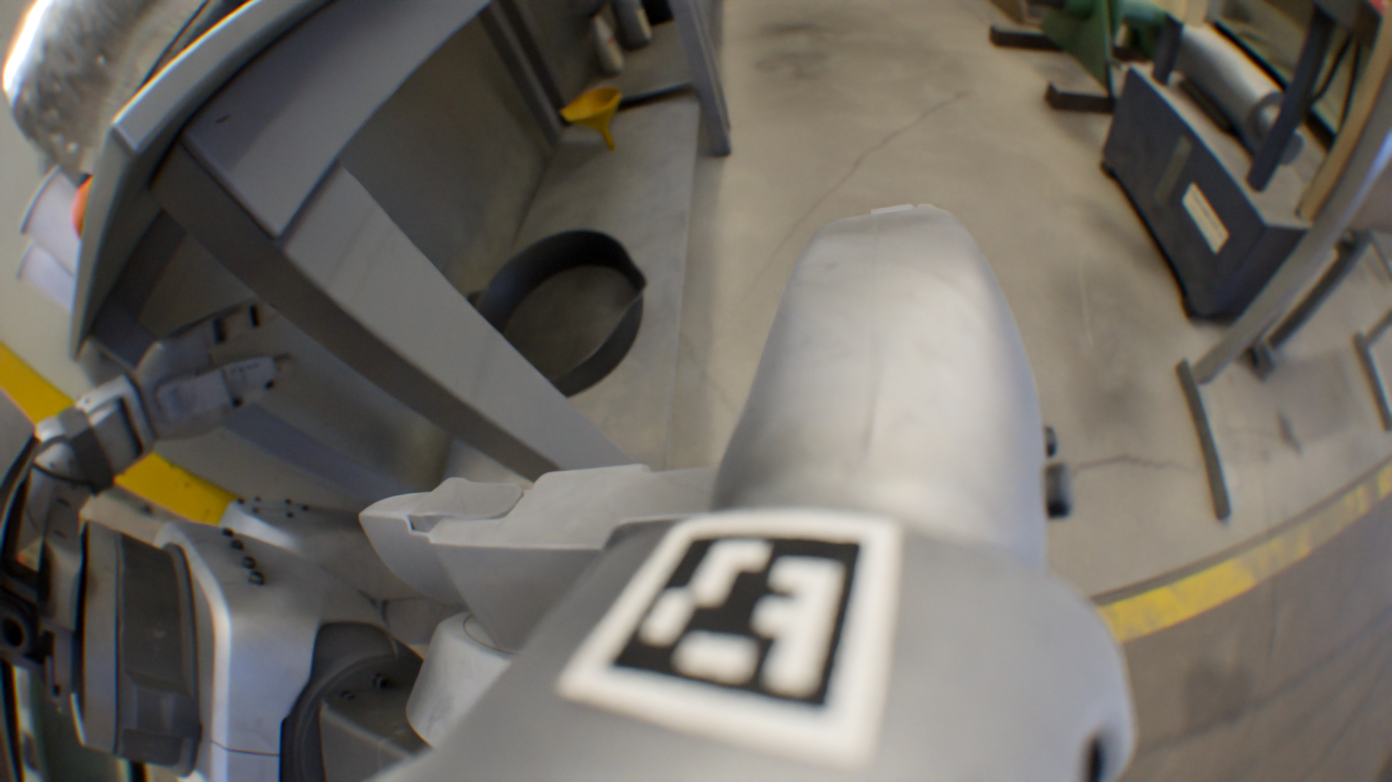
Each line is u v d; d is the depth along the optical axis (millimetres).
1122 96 771
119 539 63
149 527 1402
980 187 1048
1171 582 489
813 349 52
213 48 57
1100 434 678
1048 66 1285
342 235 146
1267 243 426
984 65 1348
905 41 1534
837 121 1316
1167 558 515
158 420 174
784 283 1042
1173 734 335
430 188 891
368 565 244
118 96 62
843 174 1182
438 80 882
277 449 447
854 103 1352
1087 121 1089
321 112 122
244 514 180
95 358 224
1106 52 955
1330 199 188
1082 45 1074
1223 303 602
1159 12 809
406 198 821
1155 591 497
